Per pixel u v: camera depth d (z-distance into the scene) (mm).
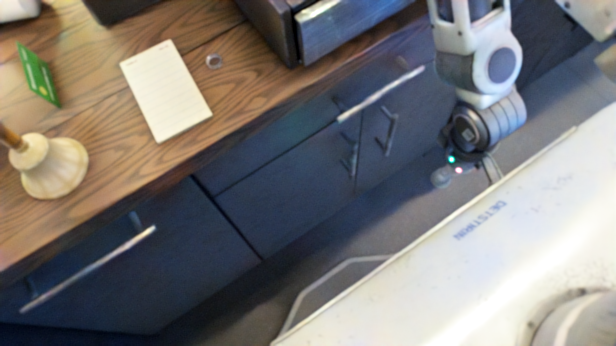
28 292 579
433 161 1427
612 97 1469
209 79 574
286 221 1060
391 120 814
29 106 579
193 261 909
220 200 751
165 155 535
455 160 650
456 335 165
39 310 687
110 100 573
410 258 206
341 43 556
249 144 655
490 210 208
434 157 1433
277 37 527
